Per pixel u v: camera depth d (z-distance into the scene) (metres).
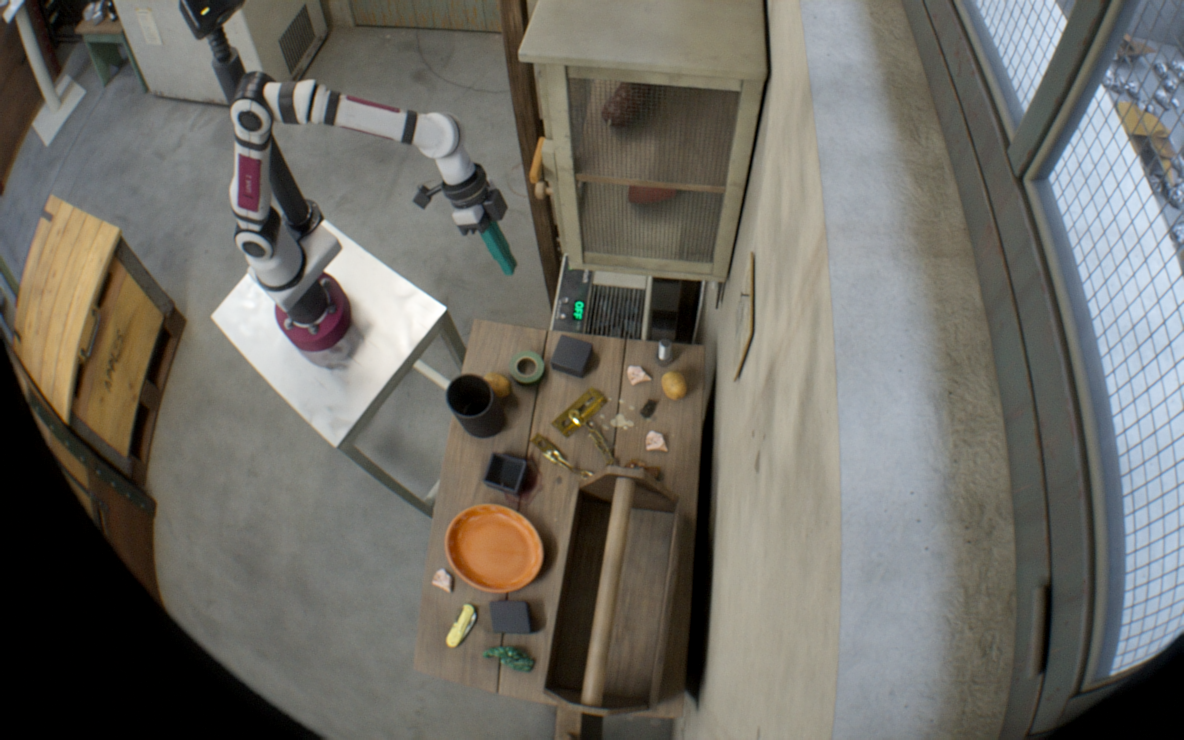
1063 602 0.179
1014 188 0.344
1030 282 0.309
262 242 0.892
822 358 0.368
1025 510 0.250
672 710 0.631
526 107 1.357
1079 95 0.294
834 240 0.397
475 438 0.971
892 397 0.321
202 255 1.997
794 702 0.246
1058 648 0.159
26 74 2.201
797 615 0.301
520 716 1.034
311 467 1.520
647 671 0.683
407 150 2.501
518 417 1.011
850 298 0.367
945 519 0.265
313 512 1.408
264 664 0.853
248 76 0.744
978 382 0.325
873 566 0.249
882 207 0.418
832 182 0.431
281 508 1.382
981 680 0.184
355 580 1.275
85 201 2.027
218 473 1.391
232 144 2.427
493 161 2.496
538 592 0.781
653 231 1.105
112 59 2.659
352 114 0.789
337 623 1.136
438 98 2.725
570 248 1.019
